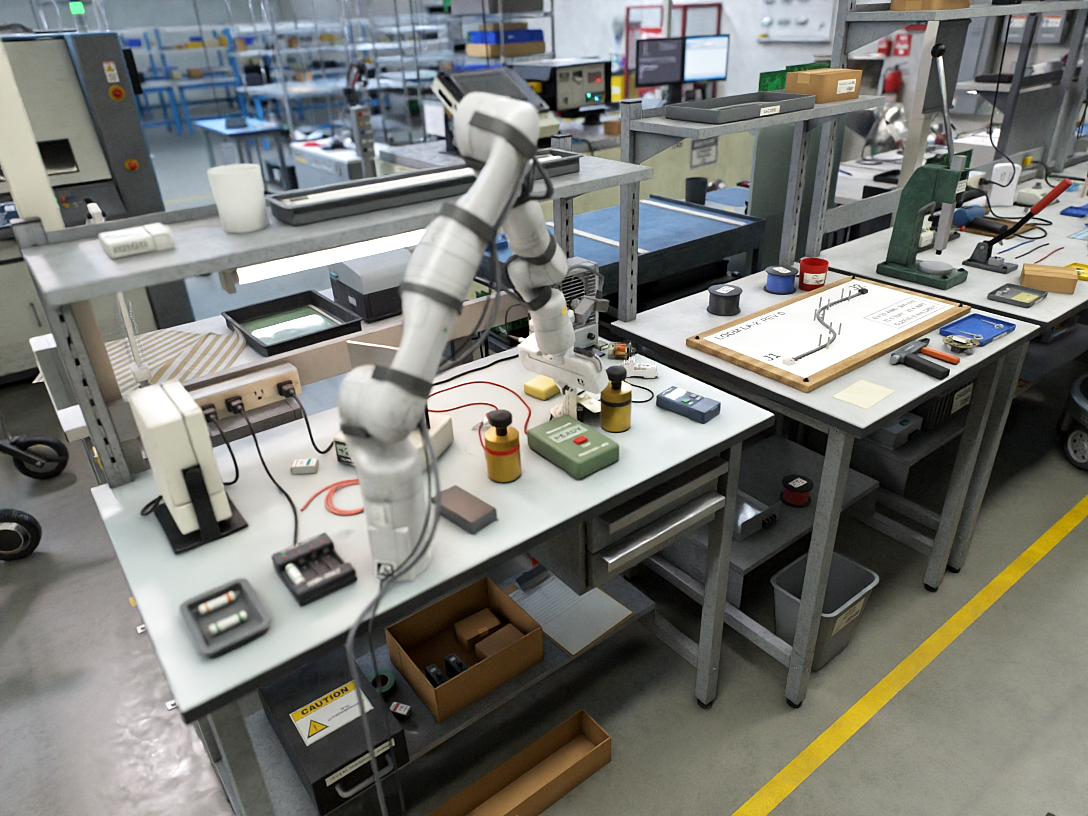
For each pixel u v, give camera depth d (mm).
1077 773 1798
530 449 1477
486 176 1017
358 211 1304
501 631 1860
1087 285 2166
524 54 5107
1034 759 1835
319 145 5953
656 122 1748
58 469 3121
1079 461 2910
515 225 1197
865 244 2594
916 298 2073
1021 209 2926
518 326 2502
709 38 5352
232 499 1361
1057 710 1956
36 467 3090
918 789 1777
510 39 5008
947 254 2464
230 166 1245
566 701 2037
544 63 4642
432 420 1467
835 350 1791
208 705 969
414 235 1437
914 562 2481
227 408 1426
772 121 1777
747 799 1770
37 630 2347
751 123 1734
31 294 3739
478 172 1123
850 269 2366
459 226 1015
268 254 1157
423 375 1028
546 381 1677
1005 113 3182
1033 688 2020
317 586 1107
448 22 5972
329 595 1127
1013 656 2119
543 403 1645
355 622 1068
